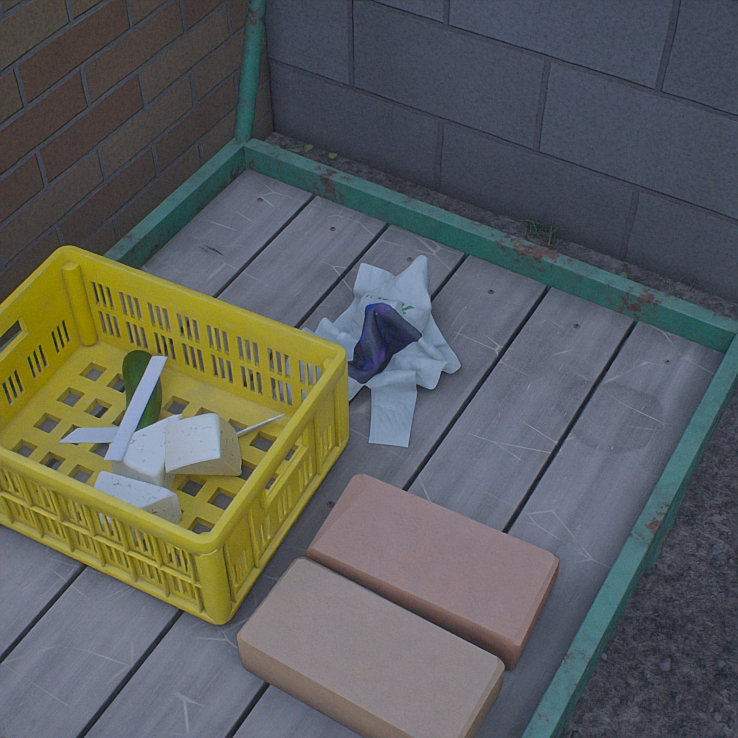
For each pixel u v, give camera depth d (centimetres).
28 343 141.2
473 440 143.0
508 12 196.6
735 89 183.6
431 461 140.8
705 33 180.1
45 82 179.2
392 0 207.8
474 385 149.1
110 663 122.7
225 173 175.2
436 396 147.8
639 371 150.6
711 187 198.1
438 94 216.5
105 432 142.1
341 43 220.8
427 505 128.5
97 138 195.7
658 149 198.7
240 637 117.6
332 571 123.2
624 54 190.1
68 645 124.1
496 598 120.5
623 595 123.7
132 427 135.7
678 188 201.8
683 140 194.9
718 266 208.3
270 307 158.7
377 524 126.8
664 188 203.4
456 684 114.0
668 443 142.6
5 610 127.0
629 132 199.6
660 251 213.1
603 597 123.4
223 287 162.0
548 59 198.5
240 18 219.2
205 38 211.8
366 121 230.8
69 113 186.9
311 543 125.6
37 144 183.1
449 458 141.1
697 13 178.6
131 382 142.3
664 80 189.3
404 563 123.4
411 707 112.4
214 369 151.0
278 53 231.3
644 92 192.8
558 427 144.3
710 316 151.8
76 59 183.3
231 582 121.9
